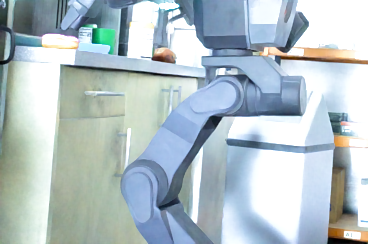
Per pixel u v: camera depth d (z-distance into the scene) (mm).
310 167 2820
